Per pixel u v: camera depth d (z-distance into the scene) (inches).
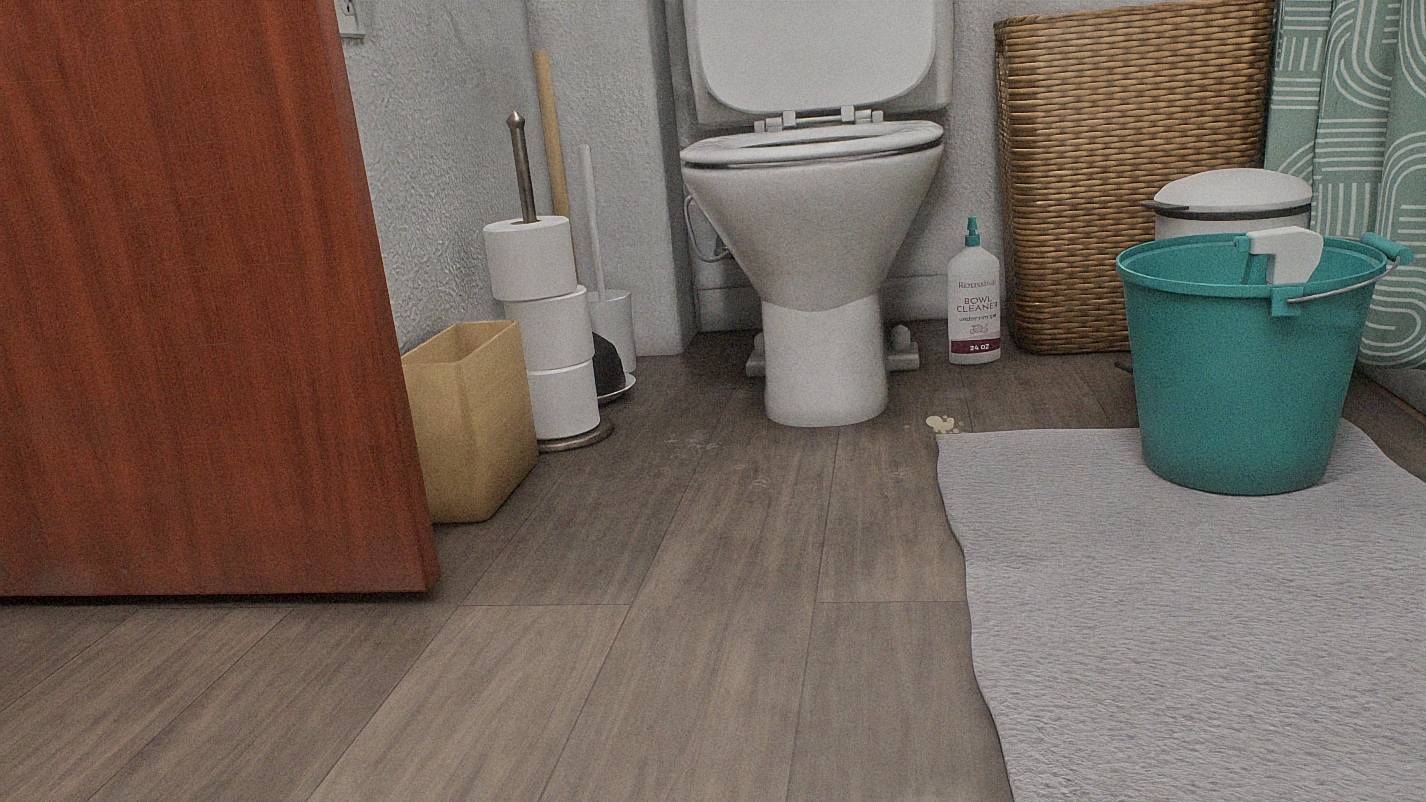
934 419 58.68
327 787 31.98
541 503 52.15
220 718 36.16
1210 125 62.54
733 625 39.09
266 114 37.41
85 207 39.54
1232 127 62.41
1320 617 35.61
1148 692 32.47
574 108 72.91
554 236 56.98
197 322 40.35
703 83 69.81
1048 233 65.94
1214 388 43.58
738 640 38.04
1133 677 33.24
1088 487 47.54
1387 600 36.28
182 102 37.73
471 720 34.71
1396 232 47.86
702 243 81.33
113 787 32.94
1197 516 43.72
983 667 34.26
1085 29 61.76
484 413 50.43
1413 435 50.55
